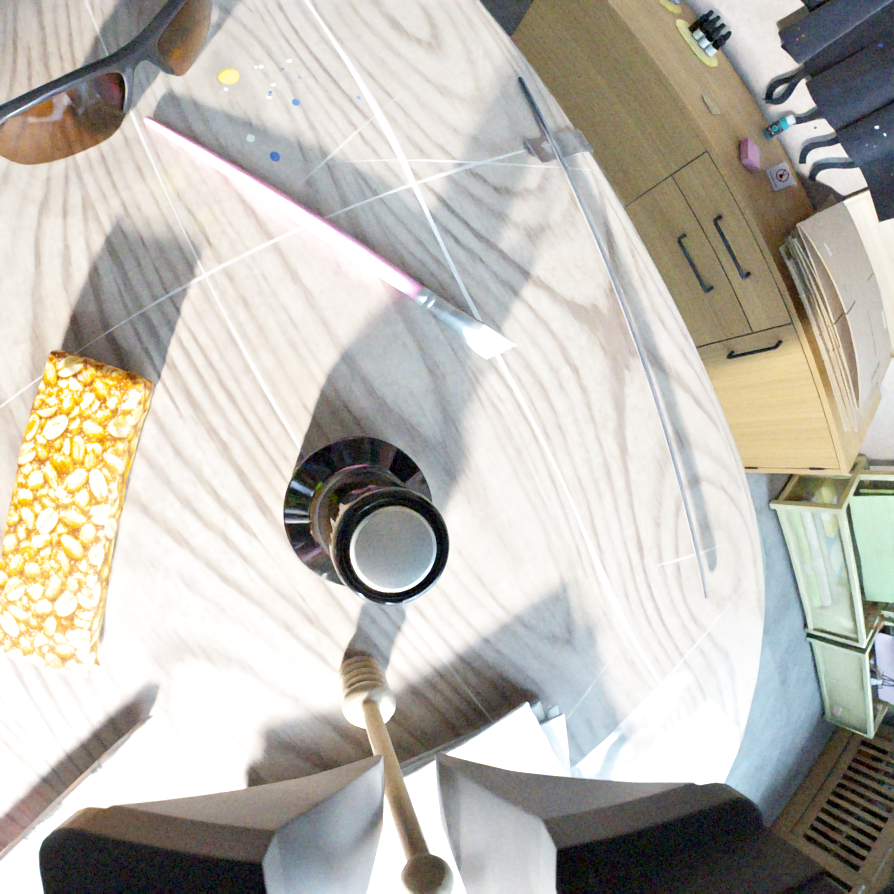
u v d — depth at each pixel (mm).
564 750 187
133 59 109
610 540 214
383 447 163
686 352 240
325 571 152
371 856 69
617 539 215
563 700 202
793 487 1397
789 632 1485
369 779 76
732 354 1100
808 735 1617
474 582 187
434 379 184
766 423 1132
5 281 118
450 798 77
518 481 196
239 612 152
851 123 710
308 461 153
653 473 226
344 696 142
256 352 158
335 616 165
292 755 154
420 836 80
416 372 181
